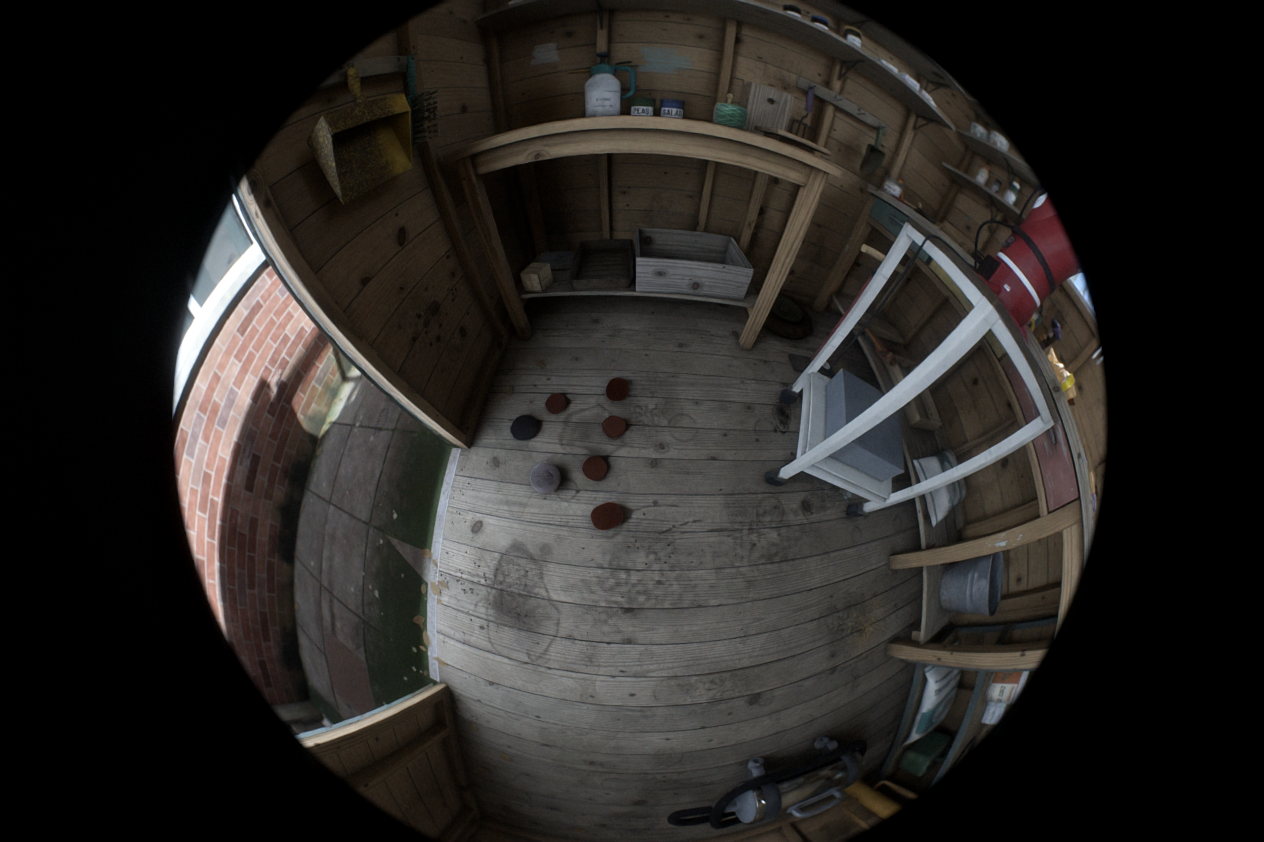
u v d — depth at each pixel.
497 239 0.651
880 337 0.998
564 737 0.382
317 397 0.756
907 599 0.547
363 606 0.474
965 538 0.509
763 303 0.849
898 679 0.352
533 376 0.978
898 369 0.804
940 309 0.708
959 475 0.306
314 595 0.380
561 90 0.402
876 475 0.576
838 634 0.540
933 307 0.737
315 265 0.163
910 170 0.358
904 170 0.380
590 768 0.311
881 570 0.632
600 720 0.432
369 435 0.824
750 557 0.698
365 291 0.326
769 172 0.431
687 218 0.993
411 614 0.518
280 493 0.427
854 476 0.594
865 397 0.605
